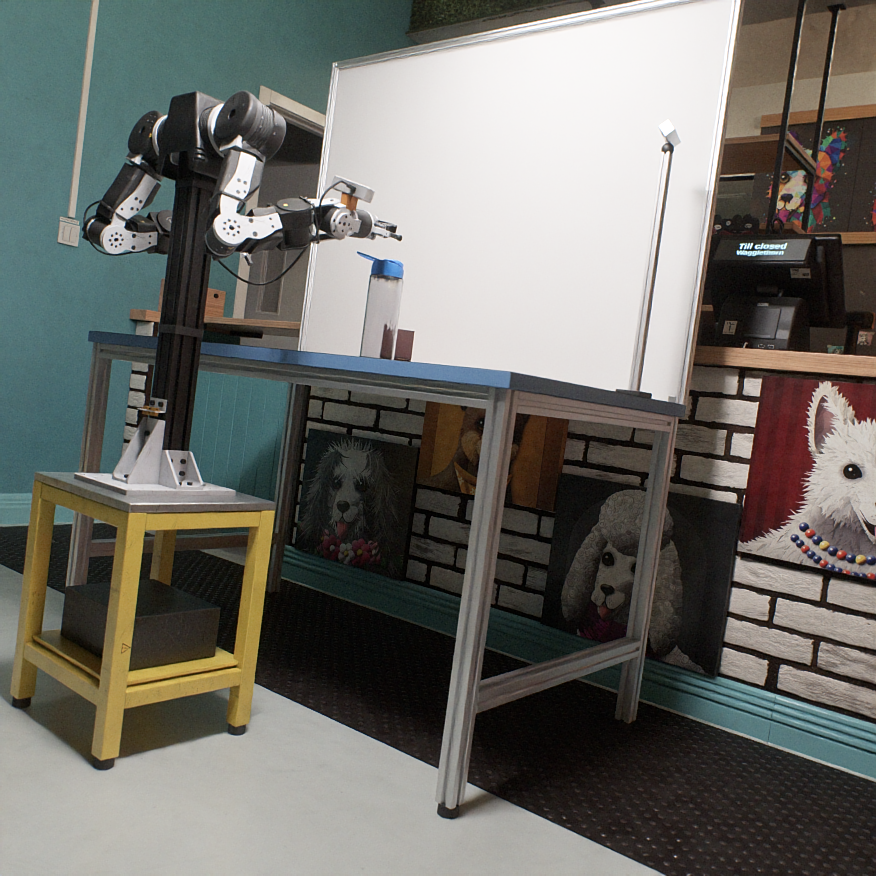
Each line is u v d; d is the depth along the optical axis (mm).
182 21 3800
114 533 3528
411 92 2603
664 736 2018
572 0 4242
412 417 2810
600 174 2192
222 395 3502
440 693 2113
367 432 2928
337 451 2977
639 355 1873
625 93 2159
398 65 2641
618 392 1748
